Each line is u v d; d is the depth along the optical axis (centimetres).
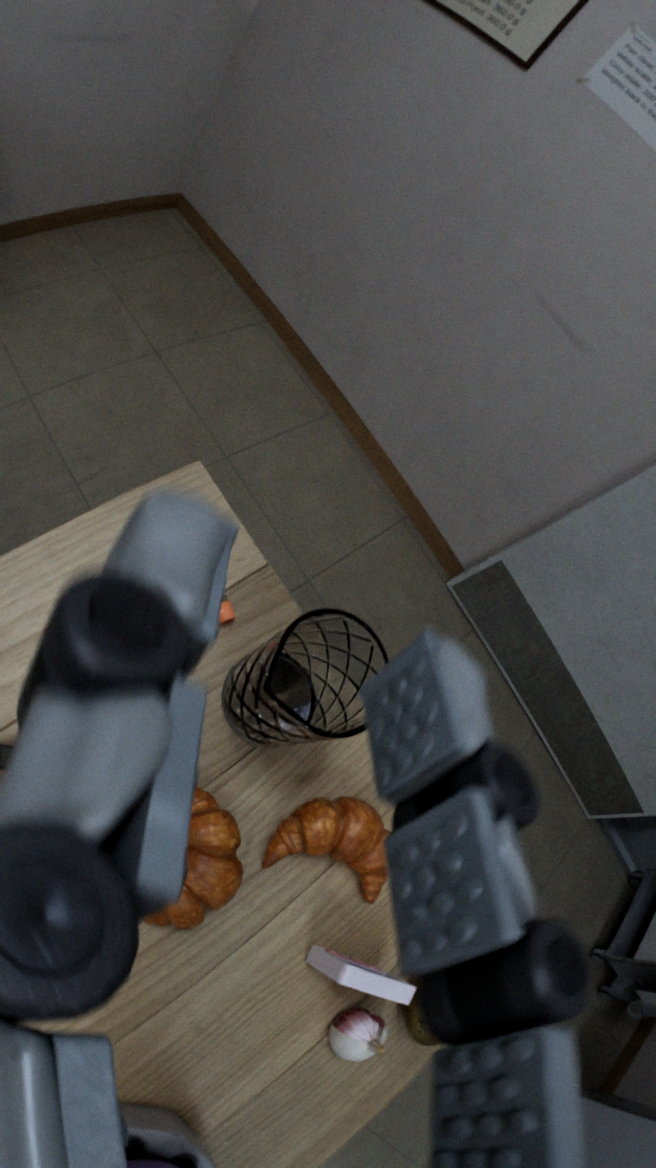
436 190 115.8
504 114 91.2
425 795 7.2
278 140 138.8
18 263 149.1
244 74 130.1
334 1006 43.2
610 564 129.5
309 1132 36.6
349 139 123.0
